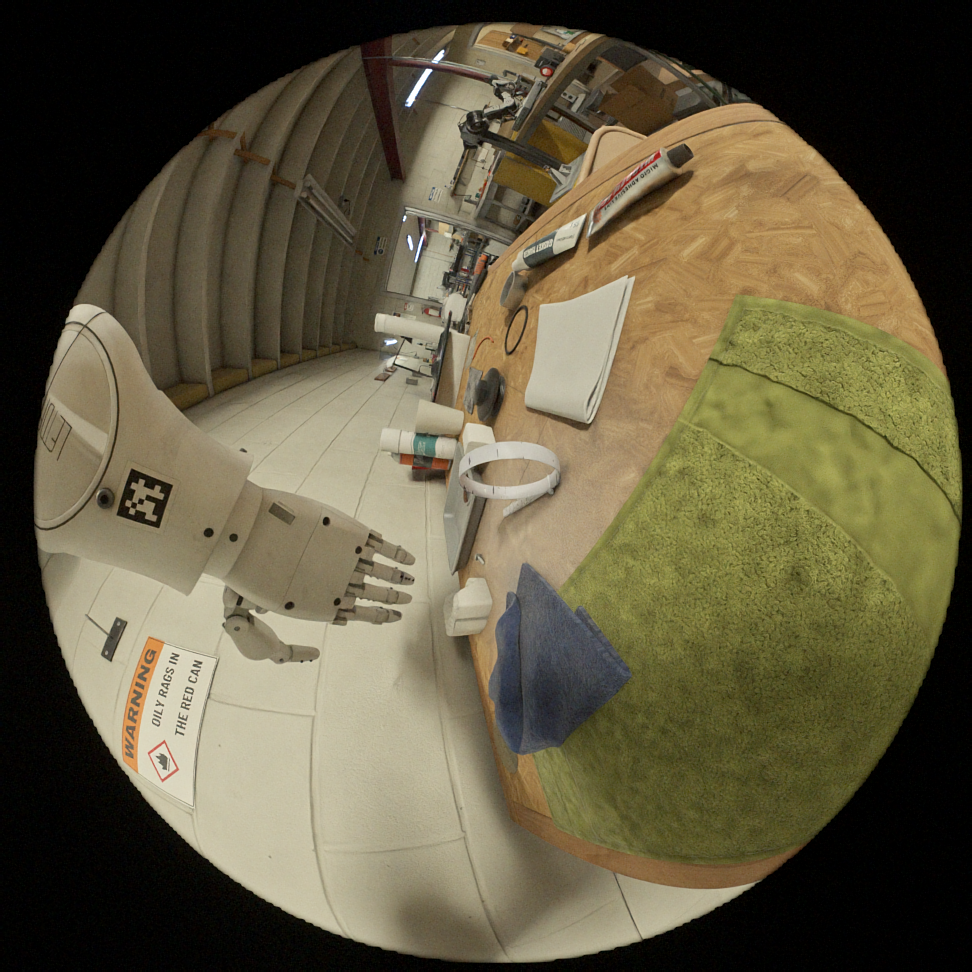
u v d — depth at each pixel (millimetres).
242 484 68
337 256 1660
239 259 607
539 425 228
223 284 644
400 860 91
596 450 152
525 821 135
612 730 95
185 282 368
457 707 300
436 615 429
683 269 81
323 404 1066
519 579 228
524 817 139
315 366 1696
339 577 134
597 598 131
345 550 138
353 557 145
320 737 193
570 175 772
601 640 117
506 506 287
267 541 89
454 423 591
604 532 134
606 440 144
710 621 69
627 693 95
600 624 125
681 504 90
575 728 111
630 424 125
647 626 96
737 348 63
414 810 157
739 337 61
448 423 585
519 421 274
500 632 207
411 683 311
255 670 217
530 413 249
